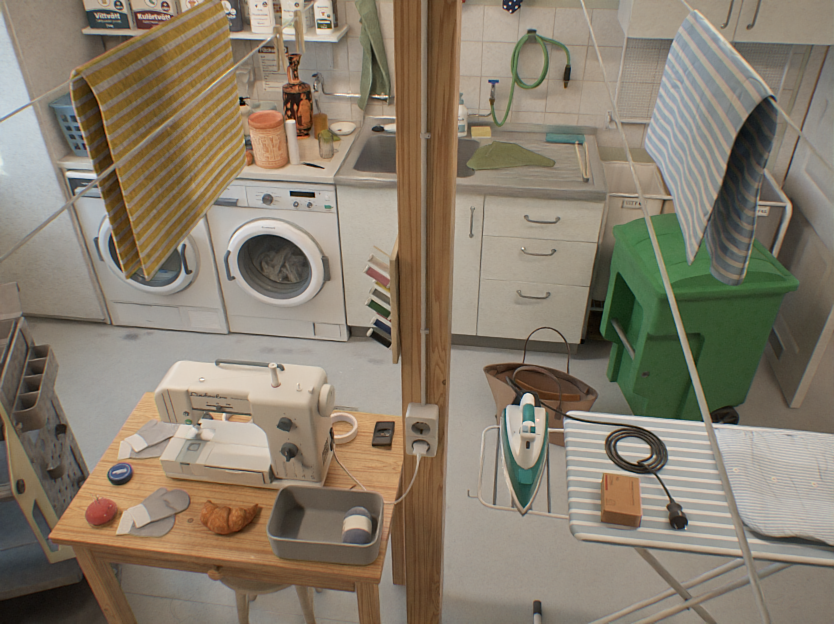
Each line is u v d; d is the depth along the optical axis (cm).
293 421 153.2
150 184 110.2
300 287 318.0
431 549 172.7
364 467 173.0
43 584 185.1
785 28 248.7
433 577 179.6
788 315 303.3
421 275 124.2
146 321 338.4
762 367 317.7
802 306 290.1
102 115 95.9
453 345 331.3
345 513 160.8
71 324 345.1
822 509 143.3
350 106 324.3
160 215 114.3
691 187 107.1
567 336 311.4
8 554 195.2
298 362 320.8
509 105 305.8
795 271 299.5
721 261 102.6
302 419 152.4
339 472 171.6
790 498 146.2
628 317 288.2
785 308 307.0
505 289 301.1
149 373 314.3
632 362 289.8
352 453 176.8
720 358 255.4
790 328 301.4
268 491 166.7
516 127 317.9
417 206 117.0
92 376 312.5
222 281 319.8
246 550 153.1
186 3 284.2
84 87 96.8
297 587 188.4
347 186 282.1
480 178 276.9
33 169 291.9
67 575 189.8
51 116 286.3
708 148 99.9
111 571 172.5
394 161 321.8
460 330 317.5
